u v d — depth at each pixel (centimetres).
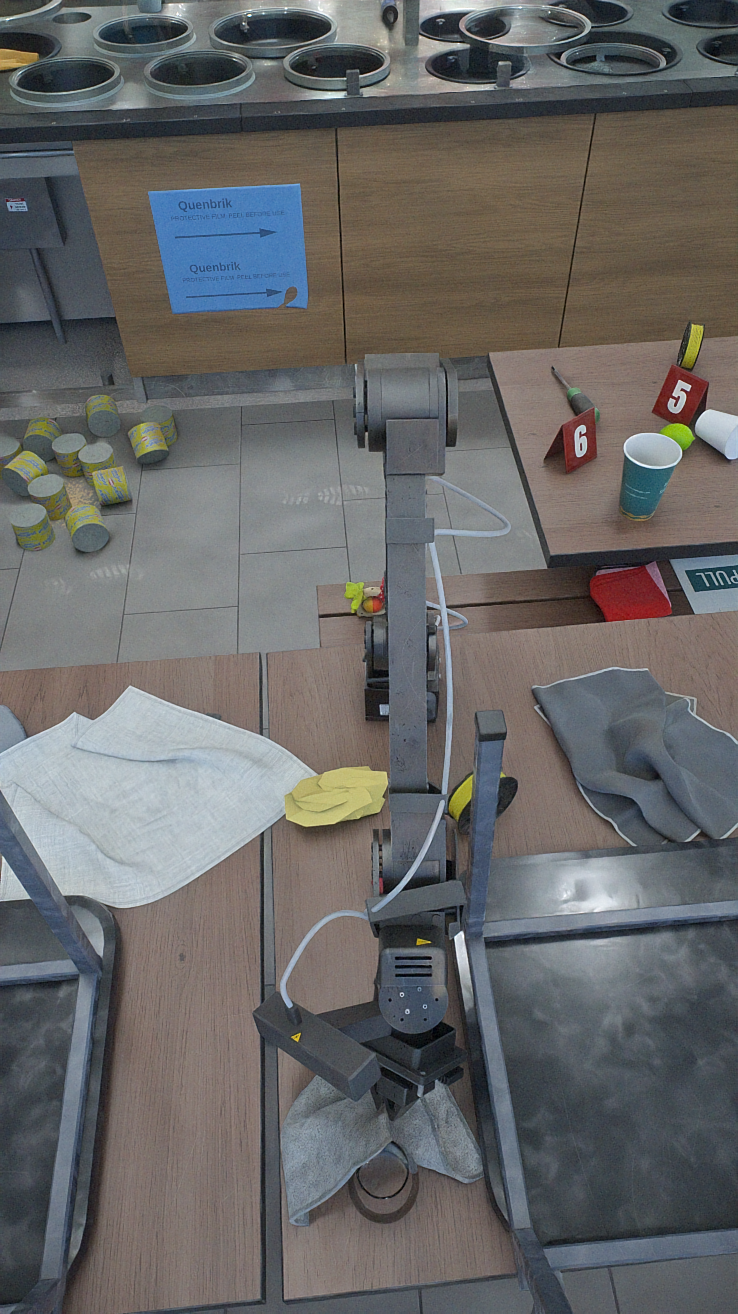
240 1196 85.3
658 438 146.7
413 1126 87.0
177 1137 88.6
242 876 106.4
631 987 94.3
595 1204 82.1
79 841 107.7
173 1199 85.2
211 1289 80.7
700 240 271.9
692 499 154.7
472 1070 90.1
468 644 128.8
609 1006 93.2
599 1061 89.8
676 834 107.2
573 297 282.4
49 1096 88.4
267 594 242.1
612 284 280.2
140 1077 92.3
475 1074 89.6
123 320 276.0
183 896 104.9
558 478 159.1
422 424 72.0
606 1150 84.8
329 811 108.5
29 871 75.6
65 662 228.0
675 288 283.1
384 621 107.3
